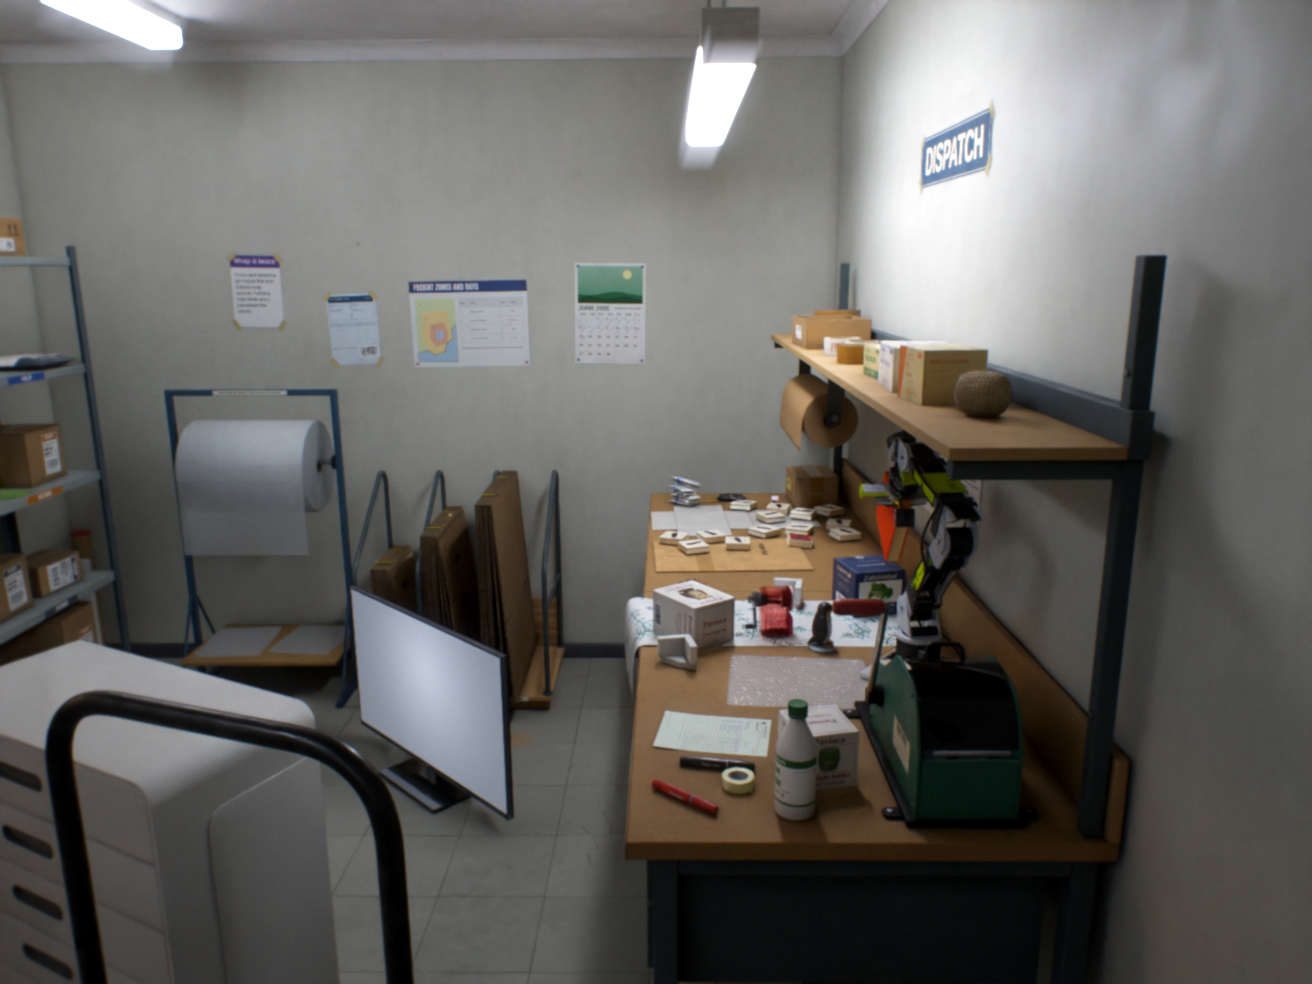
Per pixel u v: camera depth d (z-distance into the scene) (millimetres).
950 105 2421
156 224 4072
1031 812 1570
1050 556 1795
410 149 3989
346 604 4446
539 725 3817
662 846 1509
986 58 2148
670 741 1822
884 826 1546
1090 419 1477
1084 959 1567
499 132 3969
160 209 4058
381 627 3451
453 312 4132
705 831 1535
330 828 3124
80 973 1249
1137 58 1460
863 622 2428
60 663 2220
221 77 3936
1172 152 1360
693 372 4181
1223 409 1236
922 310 2690
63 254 4105
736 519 3423
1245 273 1189
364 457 4287
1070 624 1707
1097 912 1605
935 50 2555
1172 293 1360
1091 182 1618
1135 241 1467
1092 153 1614
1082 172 1653
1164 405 1382
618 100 3934
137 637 4498
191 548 4090
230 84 3941
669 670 2150
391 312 4141
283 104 3956
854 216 3663
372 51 3891
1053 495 1780
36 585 3622
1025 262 1916
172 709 1093
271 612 4460
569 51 3884
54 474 3689
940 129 2510
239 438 3842
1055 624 1773
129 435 4280
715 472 4280
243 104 3958
